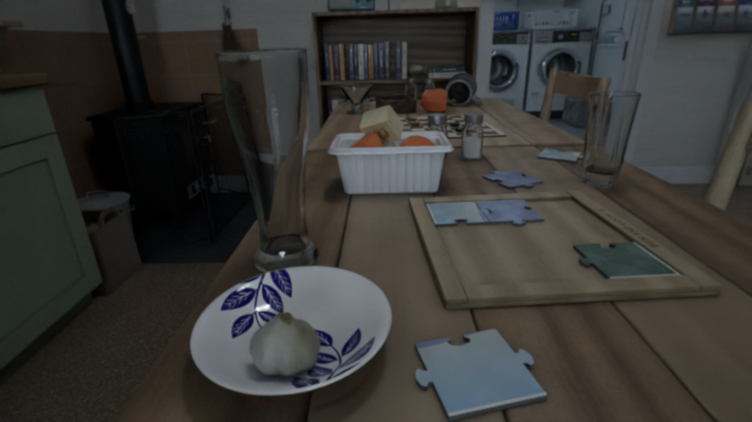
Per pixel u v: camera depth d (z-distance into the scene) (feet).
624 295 1.207
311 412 0.876
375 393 0.918
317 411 0.877
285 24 8.177
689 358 0.987
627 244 1.468
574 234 1.584
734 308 1.159
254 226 1.784
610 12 14.494
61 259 4.783
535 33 15.526
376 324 1.019
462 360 0.985
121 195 6.831
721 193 2.237
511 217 1.718
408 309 1.200
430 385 0.930
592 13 15.737
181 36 8.282
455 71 7.709
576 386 0.919
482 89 8.488
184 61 8.458
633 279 1.247
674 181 9.119
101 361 4.469
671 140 8.828
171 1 8.075
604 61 14.948
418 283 1.327
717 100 8.503
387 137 2.148
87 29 7.408
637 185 2.120
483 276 1.324
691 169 9.010
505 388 0.903
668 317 1.132
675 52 8.187
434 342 1.047
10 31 5.846
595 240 1.533
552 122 16.055
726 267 1.361
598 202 1.921
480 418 0.849
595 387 0.915
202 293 5.643
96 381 4.201
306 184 2.296
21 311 4.248
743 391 0.892
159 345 4.681
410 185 2.084
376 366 0.994
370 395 0.913
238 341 1.031
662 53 8.199
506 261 1.409
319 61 7.639
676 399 0.878
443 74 7.699
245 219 7.964
